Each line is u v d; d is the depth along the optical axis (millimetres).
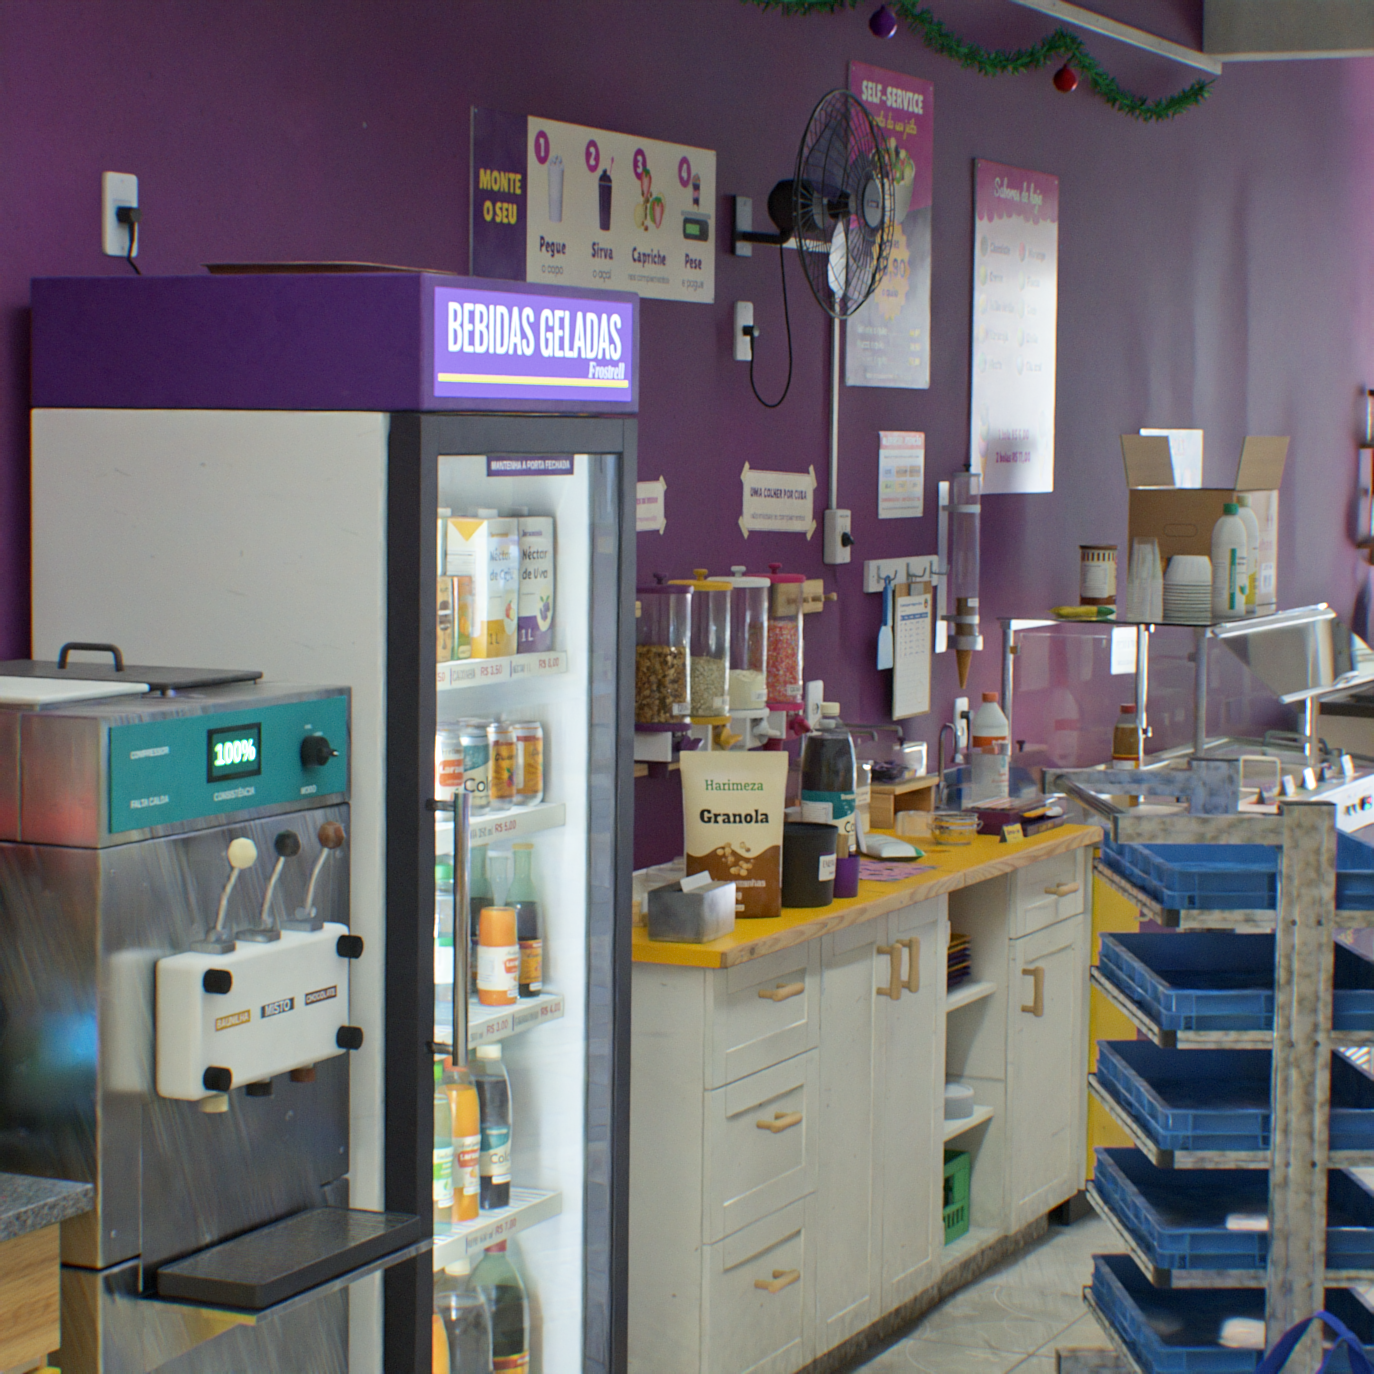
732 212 6729
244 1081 3983
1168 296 9455
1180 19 9445
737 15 6716
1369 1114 5094
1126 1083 5425
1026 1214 7010
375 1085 4398
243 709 4054
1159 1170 5681
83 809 3802
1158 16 9257
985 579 8183
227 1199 4070
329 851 4255
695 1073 5530
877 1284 6245
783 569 7050
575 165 6088
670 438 6518
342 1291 4333
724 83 6674
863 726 7017
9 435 4596
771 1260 5795
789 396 7039
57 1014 3836
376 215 5465
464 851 4337
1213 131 9789
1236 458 10162
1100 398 8937
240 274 4406
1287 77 10503
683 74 6499
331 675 4385
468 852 4342
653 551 6471
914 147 7611
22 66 4585
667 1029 5547
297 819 4181
